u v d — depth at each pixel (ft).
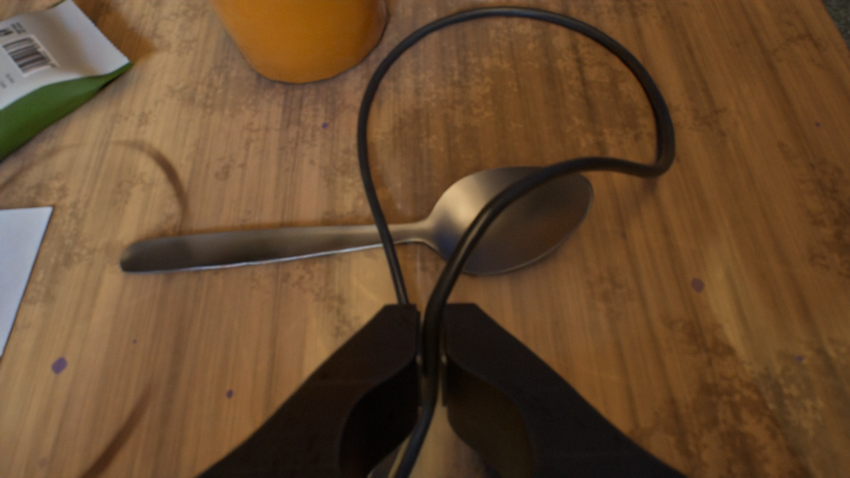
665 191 0.612
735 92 0.666
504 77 0.720
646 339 0.536
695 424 0.495
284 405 0.299
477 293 0.579
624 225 0.597
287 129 0.719
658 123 0.657
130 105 0.774
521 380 0.314
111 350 0.594
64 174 0.725
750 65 0.684
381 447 0.341
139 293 0.625
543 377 0.316
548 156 0.652
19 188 0.722
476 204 0.621
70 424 0.560
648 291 0.559
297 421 0.286
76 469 0.537
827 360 0.508
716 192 0.604
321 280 0.607
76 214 0.690
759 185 0.602
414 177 0.659
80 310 0.623
